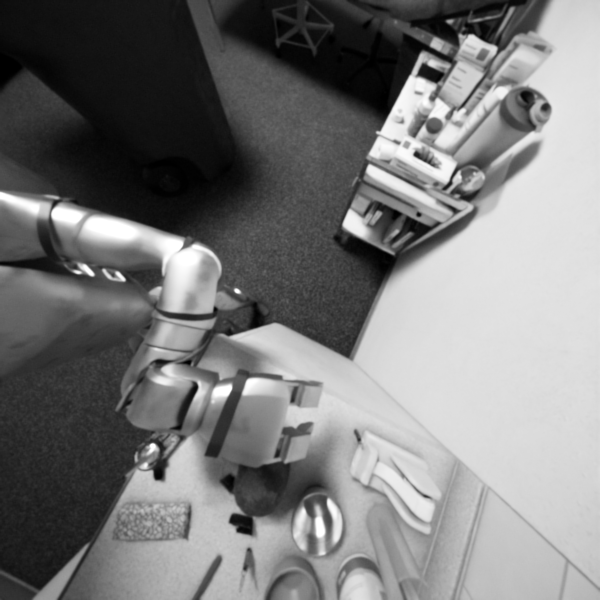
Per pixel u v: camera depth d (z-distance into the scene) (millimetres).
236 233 1346
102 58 675
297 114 1542
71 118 1404
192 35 821
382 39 1733
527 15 1194
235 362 374
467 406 421
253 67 1588
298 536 313
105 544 316
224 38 1616
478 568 287
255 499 288
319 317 1290
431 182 703
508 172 661
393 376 729
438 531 348
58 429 1089
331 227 1402
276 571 303
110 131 868
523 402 335
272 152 1470
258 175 1431
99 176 1347
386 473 330
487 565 280
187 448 345
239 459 181
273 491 291
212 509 333
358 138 1543
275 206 1399
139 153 997
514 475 303
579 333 310
